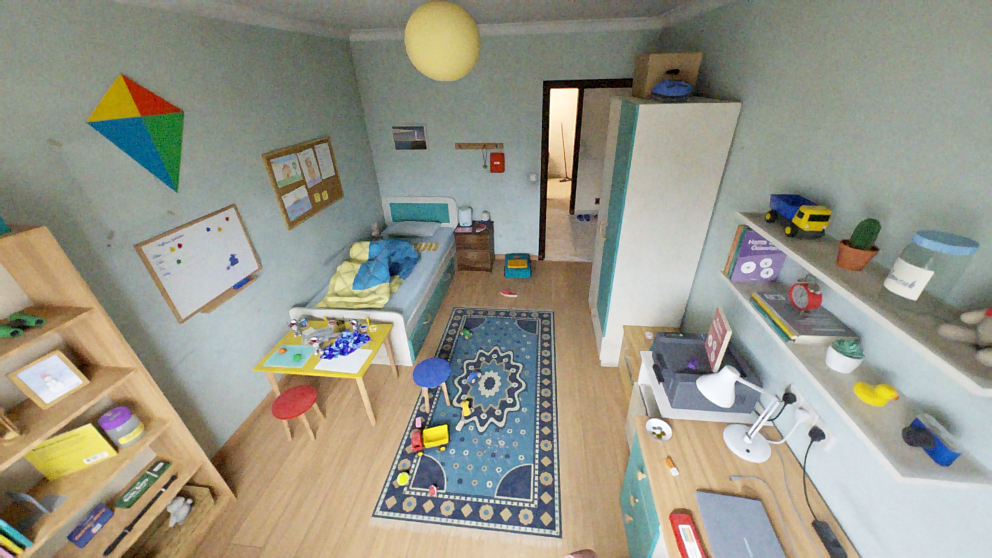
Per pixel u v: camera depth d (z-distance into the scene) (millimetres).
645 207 2227
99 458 1475
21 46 1347
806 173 1441
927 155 990
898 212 1065
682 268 2401
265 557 1789
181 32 1935
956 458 826
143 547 1774
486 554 1778
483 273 4301
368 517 1941
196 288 2051
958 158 916
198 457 1815
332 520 1932
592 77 3520
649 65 2206
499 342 3172
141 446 1539
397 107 3858
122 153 1680
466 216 4161
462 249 4173
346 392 2718
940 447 842
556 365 2917
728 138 1987
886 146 1109
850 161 1237
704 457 1445
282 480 2132
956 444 822
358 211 3865
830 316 1276
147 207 1794
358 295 2897
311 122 3040
